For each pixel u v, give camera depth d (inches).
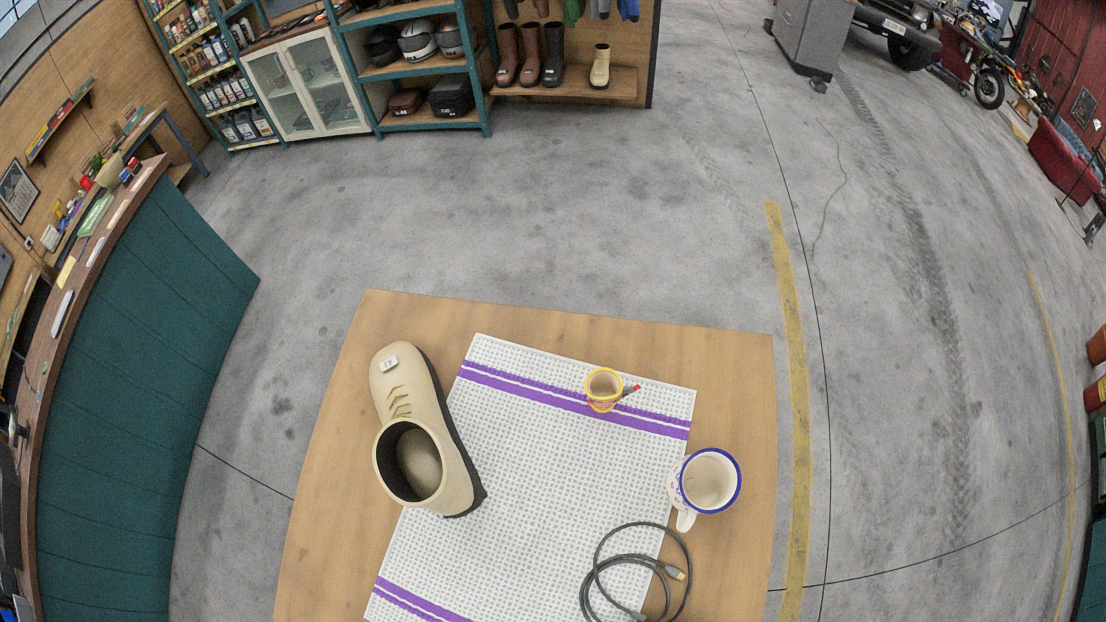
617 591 18.07
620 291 64.14
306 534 19.91
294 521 20.33
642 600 17.64
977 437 42.23
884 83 108.37
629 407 23.84
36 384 18.06
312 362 60.32
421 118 87.33
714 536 19.30
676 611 17.13
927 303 58.19
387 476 16.61
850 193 74.31
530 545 19.81
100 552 21.79
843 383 52.60
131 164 36.43
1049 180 85.35
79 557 16.41
